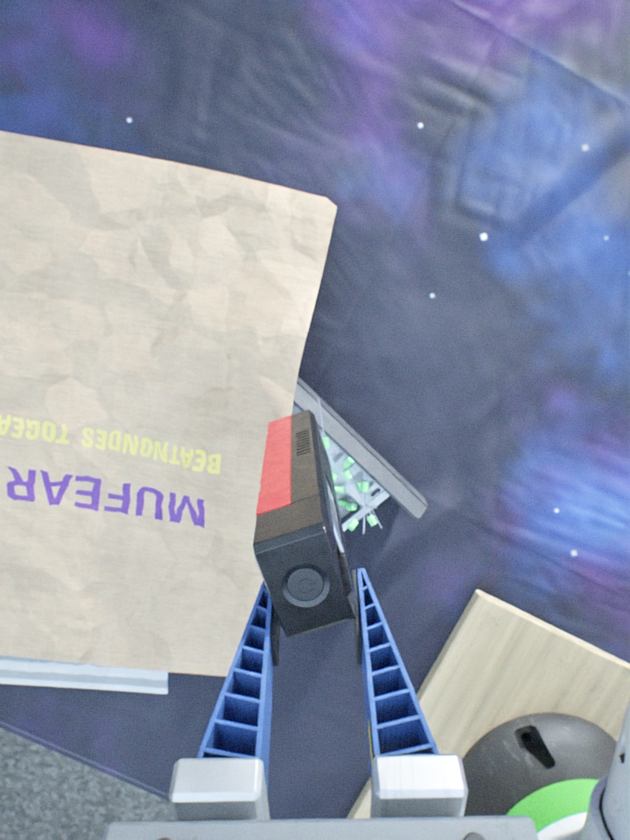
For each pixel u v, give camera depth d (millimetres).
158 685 515
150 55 452
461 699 511
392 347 485
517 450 499
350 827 164
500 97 463
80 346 475
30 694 514
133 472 485
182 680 517
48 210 461
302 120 461
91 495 491
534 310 484
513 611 503
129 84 454
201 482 468
